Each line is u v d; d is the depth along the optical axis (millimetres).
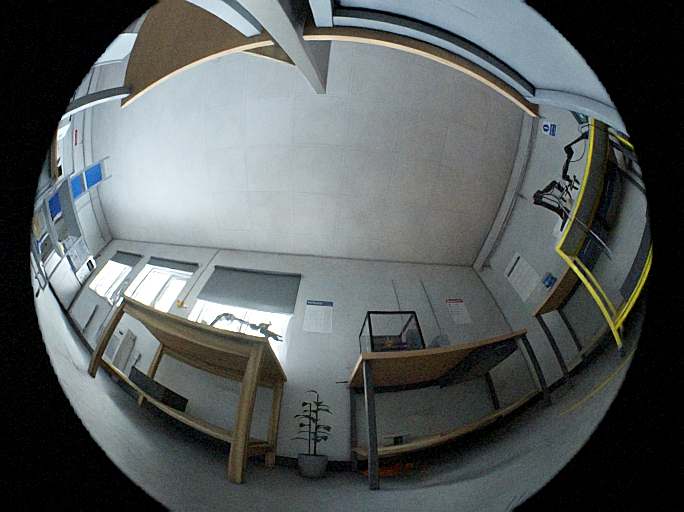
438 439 606
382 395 1328
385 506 189
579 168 728
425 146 1907
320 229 2581
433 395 1295
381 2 130
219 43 212
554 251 1278
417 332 1244
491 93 1333
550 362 988
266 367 1111
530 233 1691
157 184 2006
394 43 251
